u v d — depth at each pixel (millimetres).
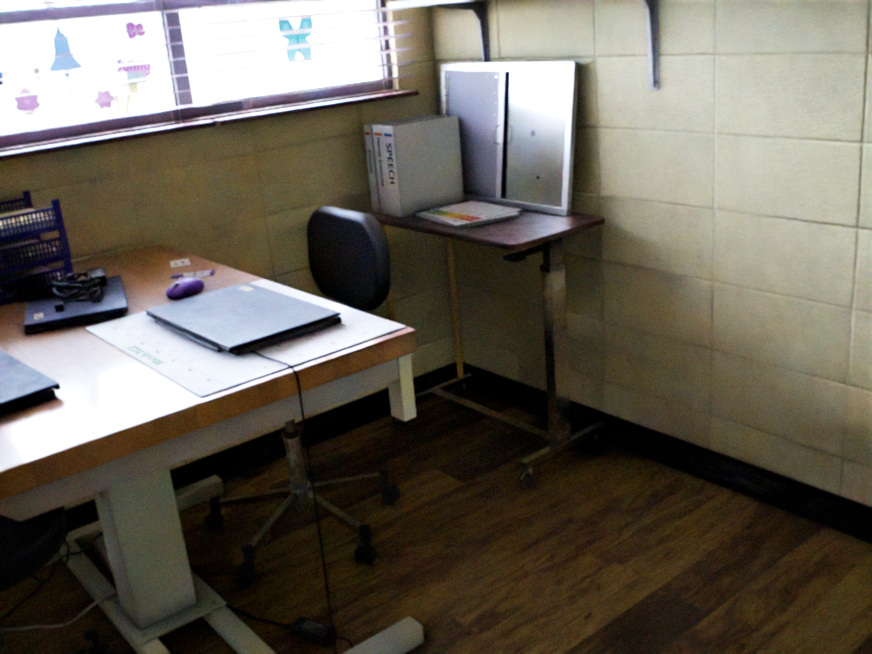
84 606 2339
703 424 2663
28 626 2260
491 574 2340
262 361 1621
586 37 2614
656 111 2495
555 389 2746
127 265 2420
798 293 2304
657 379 2757
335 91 2968
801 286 2292
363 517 2664
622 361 2851
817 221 2209
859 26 1999
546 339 2715
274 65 2756
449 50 3087
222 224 2774
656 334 2713
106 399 1516
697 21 2317
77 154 2454
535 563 2371
